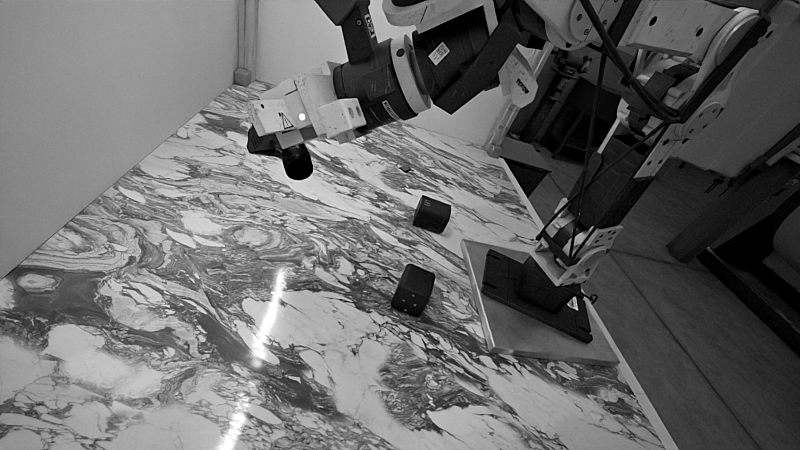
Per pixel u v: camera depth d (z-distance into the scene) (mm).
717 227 2690
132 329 370
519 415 440
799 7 1806
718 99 334
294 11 908
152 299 403
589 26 221
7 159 343
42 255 400
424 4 189
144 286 412
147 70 544
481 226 778
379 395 402
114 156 509
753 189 2508
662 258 2875
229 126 761
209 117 764
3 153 337
